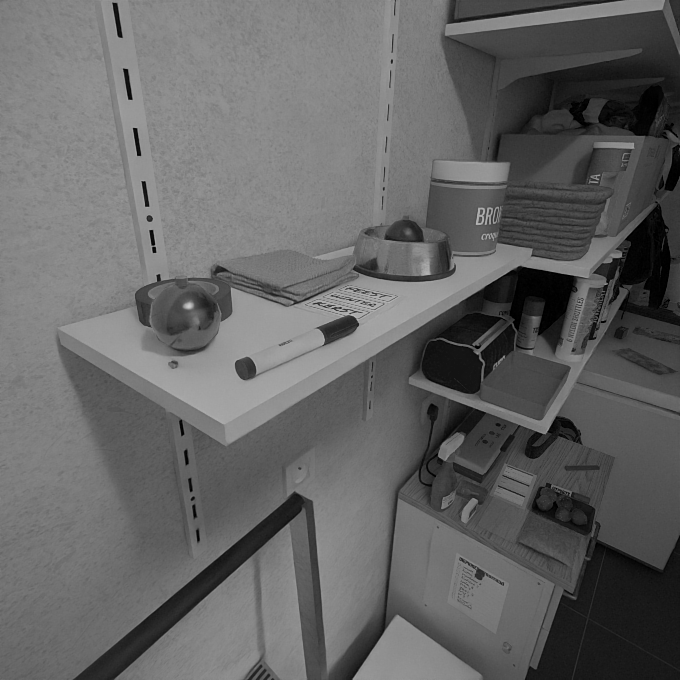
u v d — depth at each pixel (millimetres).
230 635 844
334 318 469
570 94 1451
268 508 828
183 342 365
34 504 477
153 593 653
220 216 563
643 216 1435
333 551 1106
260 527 630
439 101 915
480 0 794
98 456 521
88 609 570
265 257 602
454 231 720
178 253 530
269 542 863
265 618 930
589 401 1897
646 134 1198
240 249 604
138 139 456
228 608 814
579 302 1191
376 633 1576
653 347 2110
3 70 361
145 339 411
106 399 509
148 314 430
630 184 1042
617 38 833
